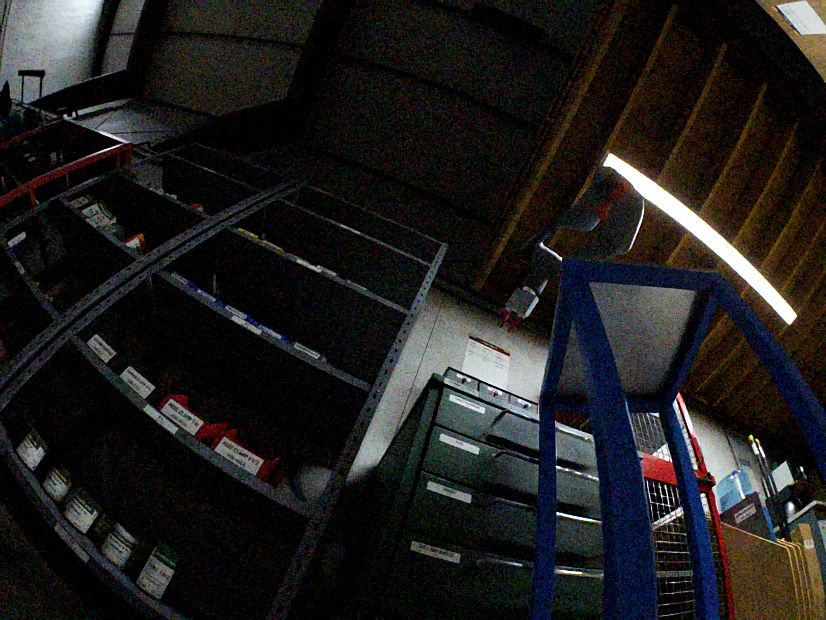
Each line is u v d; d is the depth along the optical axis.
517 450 0.787
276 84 5.628
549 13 4.282
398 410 1.464
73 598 0.175
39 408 0.633
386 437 1.333
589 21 4.186
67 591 0.177
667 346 0.695
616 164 1.712
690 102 1.470
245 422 1.122
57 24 2.771
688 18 1.149
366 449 1.254
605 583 0.189
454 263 4.571
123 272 0.828
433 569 0.492
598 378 0.367
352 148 6.104
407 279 1.655
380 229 1.855
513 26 4.184
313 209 1.870
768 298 1.796
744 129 1.352
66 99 3.554
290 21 4.937
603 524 0.239
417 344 1.844
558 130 1.769
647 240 2.119
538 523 0.554
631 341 0.712
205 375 1.133
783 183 1.528
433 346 1.880
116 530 0.407
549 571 0.454
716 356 2.340
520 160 5.674
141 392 0.633
